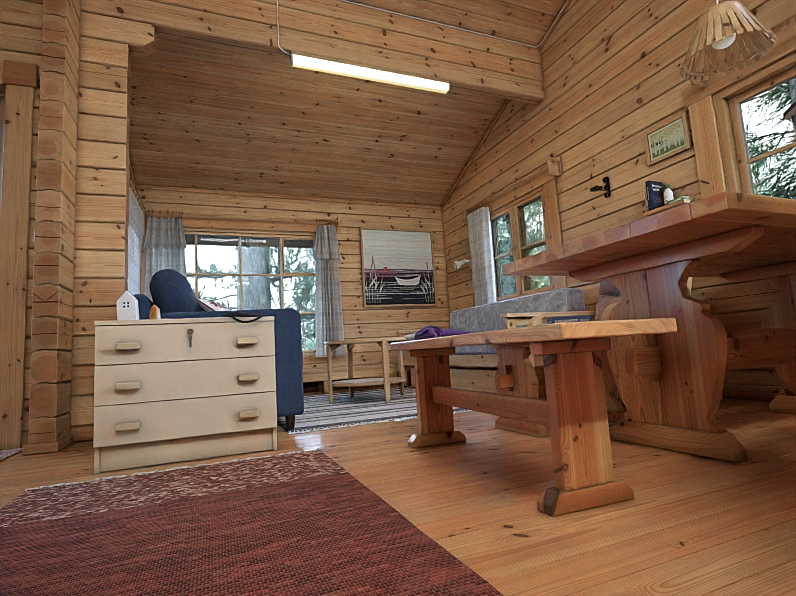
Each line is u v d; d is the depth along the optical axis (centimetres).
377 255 543.7
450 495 120.4
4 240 243.0
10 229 244.6
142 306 231.3
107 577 83.1
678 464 135.9
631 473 129.9
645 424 161.0
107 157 268.3
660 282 156.1
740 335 173.3
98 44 274.3
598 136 349.6
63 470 177.4
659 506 103.4
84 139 265.5
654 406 158.8
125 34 280.8
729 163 261.3
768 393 243.1
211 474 155.1
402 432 217.2
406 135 471.5
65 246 240.1
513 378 201.8
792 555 77.4
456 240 553.8
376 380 364.5
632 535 89.3
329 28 333.9
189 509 119.3
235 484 140.9
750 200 112.8
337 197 534.2
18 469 184.0
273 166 472.8
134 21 284.5
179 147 429.0
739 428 180.0
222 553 90.8
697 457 142.2
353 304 527.1
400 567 80.5
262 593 74.3
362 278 532.8
